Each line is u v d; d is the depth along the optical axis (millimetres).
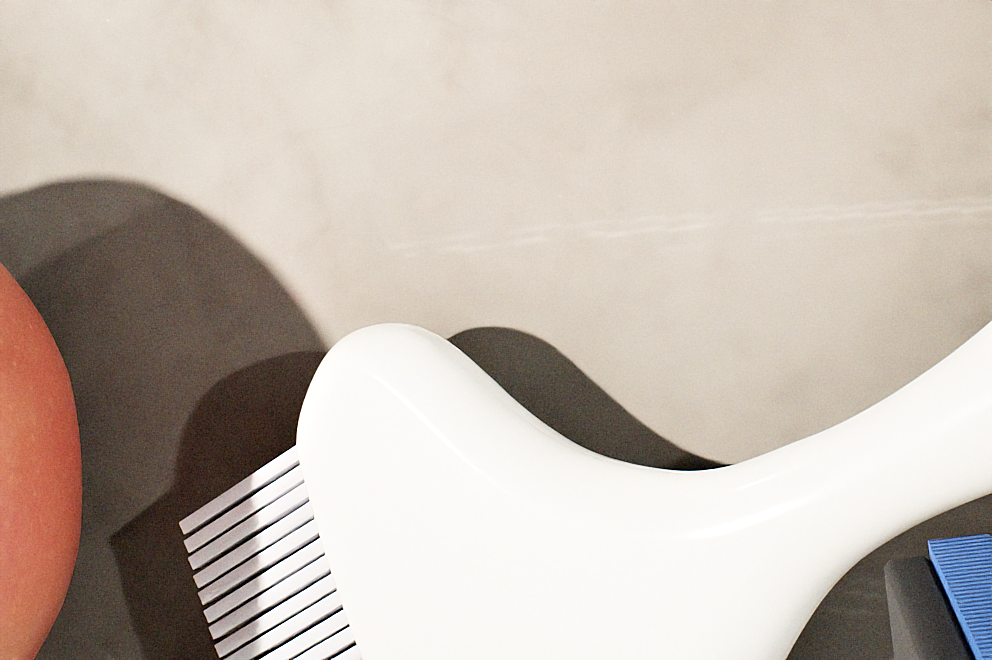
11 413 284
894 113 266
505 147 289
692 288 278
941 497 248
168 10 313
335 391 280
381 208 298
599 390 284
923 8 264
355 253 300
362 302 300
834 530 253
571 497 266
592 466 268
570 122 285
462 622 272
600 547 264
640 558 262
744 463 262
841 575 258
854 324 269
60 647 323
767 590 256
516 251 289
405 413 274
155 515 316
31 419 288
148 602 316
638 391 282
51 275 323
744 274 275
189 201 312
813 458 254
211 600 299
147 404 316
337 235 301
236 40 308
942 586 108
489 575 269
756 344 274
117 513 318
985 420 242
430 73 294
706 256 277
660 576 261
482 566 270
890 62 266
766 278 274
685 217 278
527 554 267
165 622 315
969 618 103
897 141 266
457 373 276
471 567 271
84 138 320
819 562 255
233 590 300
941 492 247
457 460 271
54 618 301
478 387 275
